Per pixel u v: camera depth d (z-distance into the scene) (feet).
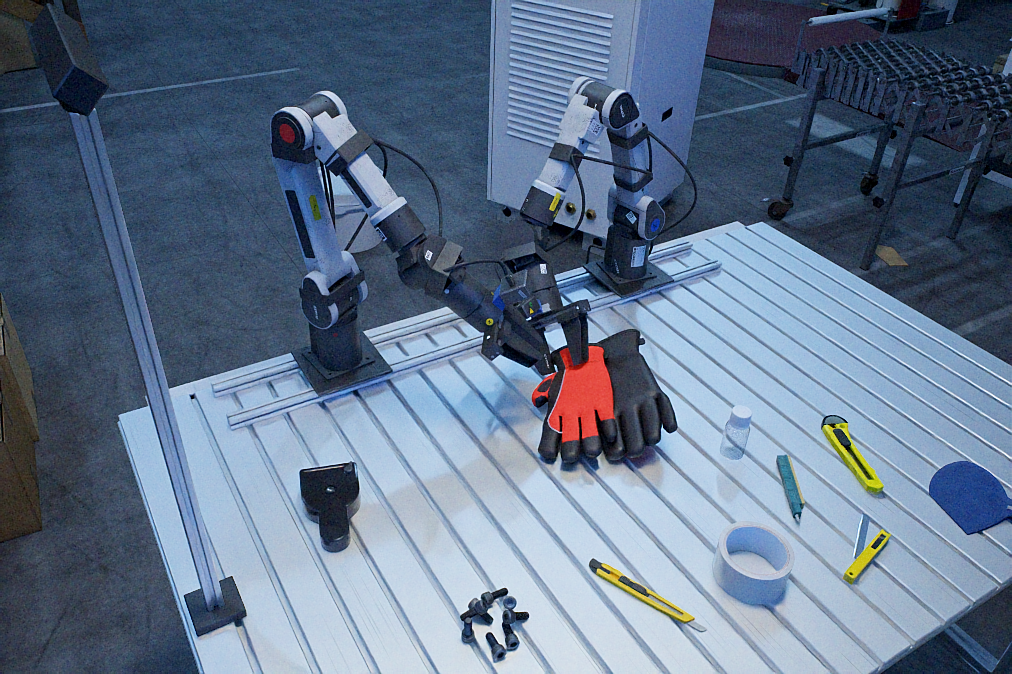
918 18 20.280
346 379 4.392
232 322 9.498
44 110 14.498
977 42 19.775
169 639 6.176
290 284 10.189
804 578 3.536
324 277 4.116
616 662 3.185
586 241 11.023
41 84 15.531
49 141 13.434
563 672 3.144
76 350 8.984
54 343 9.073
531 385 4.536
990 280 10.790
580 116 4.321
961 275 10.871
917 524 3.804
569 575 3.511
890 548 3.685
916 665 6.194
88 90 1.862
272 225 11.388
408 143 13.822
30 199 11.786
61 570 6.648
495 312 3.925
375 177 3.756
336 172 3.725
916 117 9.669
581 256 10.964
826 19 10.887
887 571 3.587
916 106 9.625
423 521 3.727
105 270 10.317
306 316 4.242
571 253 11.020
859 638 3.308
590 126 4.300
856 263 11.041
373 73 16.618
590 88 4.356
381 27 19.244
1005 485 4.043
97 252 10.662
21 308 9.594
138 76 16.050
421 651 3.242
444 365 4.657
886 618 3.409
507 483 3.988
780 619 3.400
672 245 5.719
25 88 15.337
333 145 3.648
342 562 3.529
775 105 15.845
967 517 3.811
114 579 6.594
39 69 16.197
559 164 4.367
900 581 3.542
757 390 4.562
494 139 10.945
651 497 3.889
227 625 3.264
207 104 14.970
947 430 4.341
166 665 6.004
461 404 4.389
